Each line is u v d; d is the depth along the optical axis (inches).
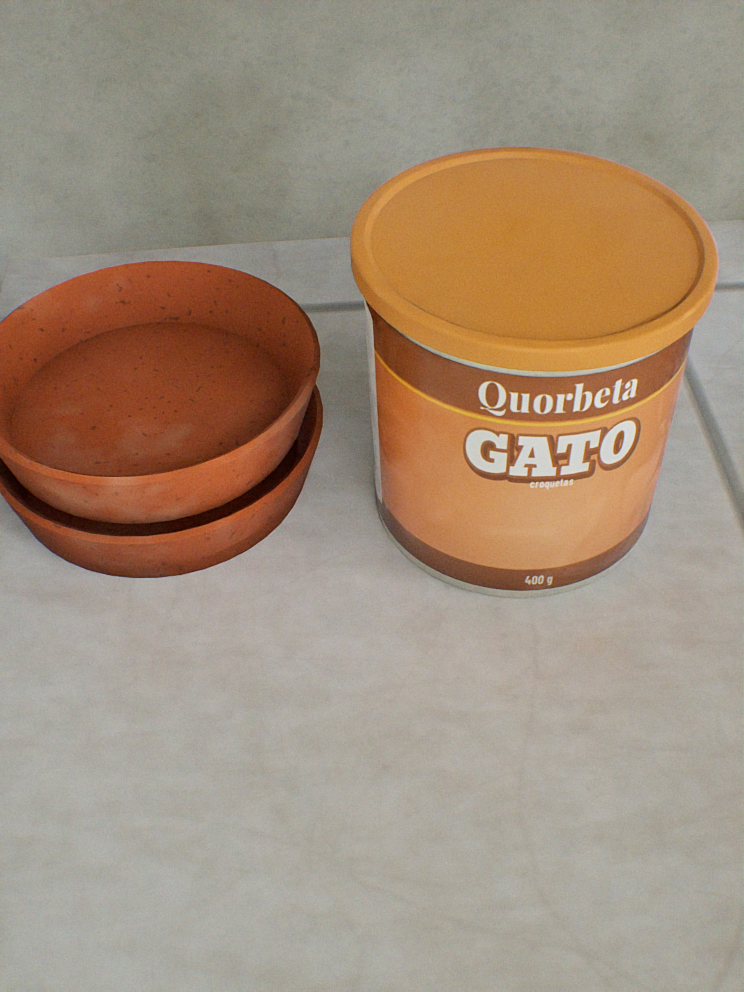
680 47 24.47
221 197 26.01
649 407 17.79
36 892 16.38
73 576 20.33
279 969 15.66
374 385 18.94
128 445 20.32
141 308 22.41
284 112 24.79
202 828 17.12
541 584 19.70
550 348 16.15
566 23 23.94
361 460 22.18
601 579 20.25
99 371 21.62
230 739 18.16
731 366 23.95
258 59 23.93
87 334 22.24
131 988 15.44
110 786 17.58
